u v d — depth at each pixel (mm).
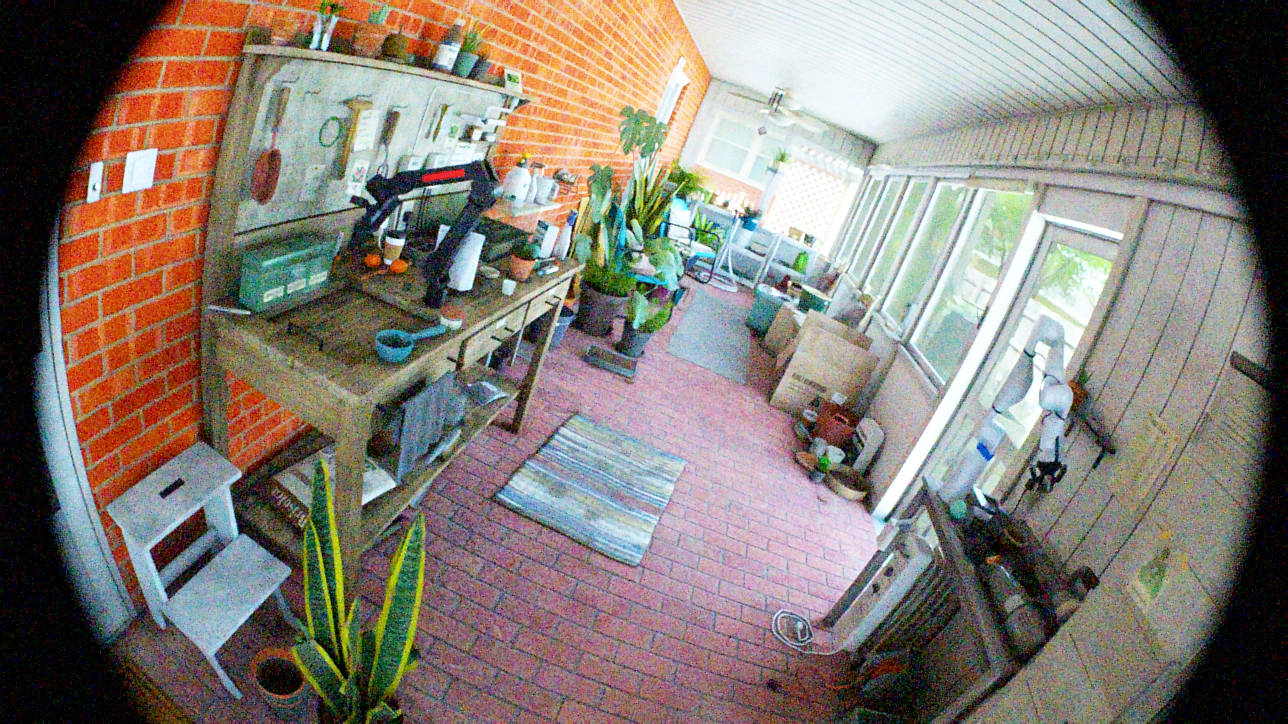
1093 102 1769
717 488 2931
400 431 1274
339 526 1198
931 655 1948
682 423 3451
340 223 1489
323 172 1304
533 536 2125
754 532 2682
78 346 659
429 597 1656
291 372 1092
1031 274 2502
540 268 2169
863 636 1934
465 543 1949
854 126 6492
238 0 692
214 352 1127
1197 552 587
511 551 2005
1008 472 1998
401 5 1242
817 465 3356
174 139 747
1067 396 1236
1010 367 2494
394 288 1522
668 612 2011
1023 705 875
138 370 888
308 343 1151
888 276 4824
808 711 1731
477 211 1386
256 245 1151
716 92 7351
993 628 1171
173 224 861
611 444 2938
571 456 2706
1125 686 612
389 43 1189
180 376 1059
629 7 2989
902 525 1976
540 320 3594
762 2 3011
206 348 1103
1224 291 964
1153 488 1135
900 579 1815
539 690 1499
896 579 1825
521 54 2130
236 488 1367
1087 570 1184
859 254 6664
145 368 913
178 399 1072
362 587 1561
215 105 819
